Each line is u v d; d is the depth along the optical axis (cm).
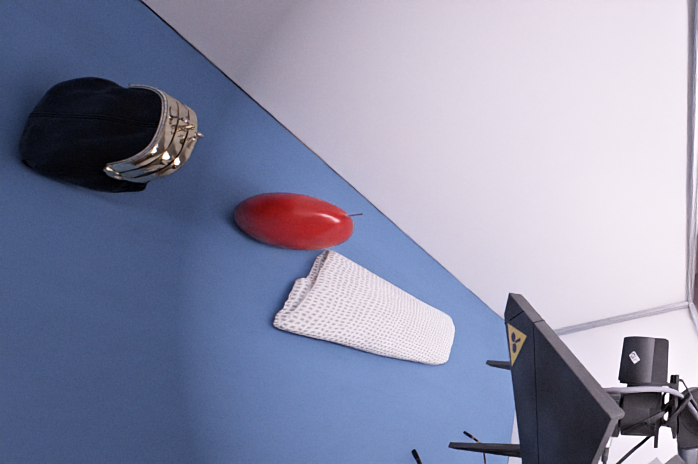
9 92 18.7
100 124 19.4
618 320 89.0
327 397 32.4
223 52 28.7
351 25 29.4
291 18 28.1
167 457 21.4
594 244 62.7
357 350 36.9
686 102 43.9
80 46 21.7
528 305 8.8
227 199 27.9
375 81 33.2
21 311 17.5
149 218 23.1
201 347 24.2
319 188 36.7
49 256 18.8
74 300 19.3
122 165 19.5
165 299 22.9
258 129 31.7
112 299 20.6
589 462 6.1
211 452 23.5
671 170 52.8
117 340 20.5
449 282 57.8
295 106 33.2
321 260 34.6
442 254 54.7
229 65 29.5
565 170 47.6
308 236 29.3
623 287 78.3
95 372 19.4
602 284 74.9
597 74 38.1
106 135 19.4
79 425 18.5
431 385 47.4
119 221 21.7
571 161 46.6
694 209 60.3
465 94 36.3
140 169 20.0
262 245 29.8
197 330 24.2
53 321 18.4
